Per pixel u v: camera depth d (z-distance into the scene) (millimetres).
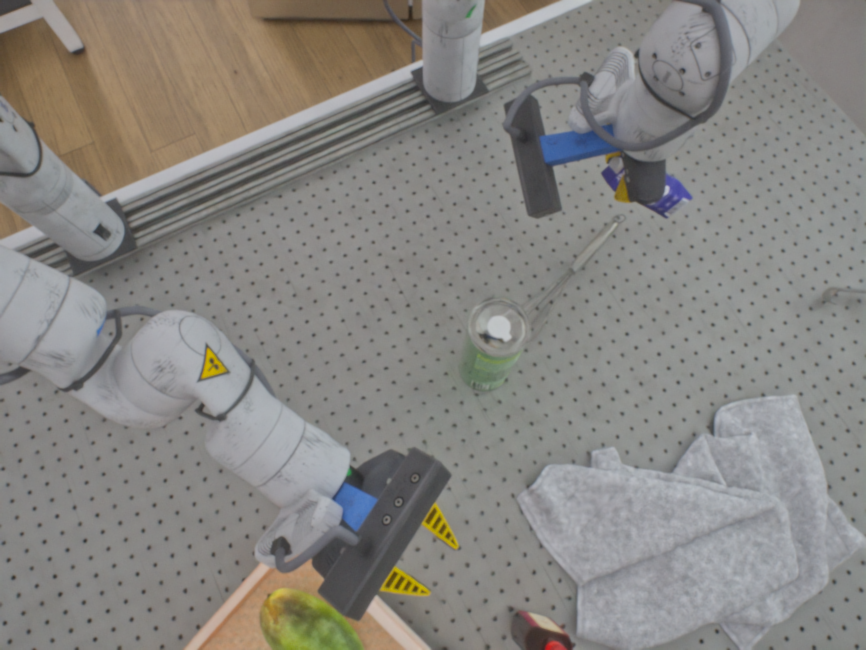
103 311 418
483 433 856
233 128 1986
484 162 1002
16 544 811
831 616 778
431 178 992
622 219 966
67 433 859
